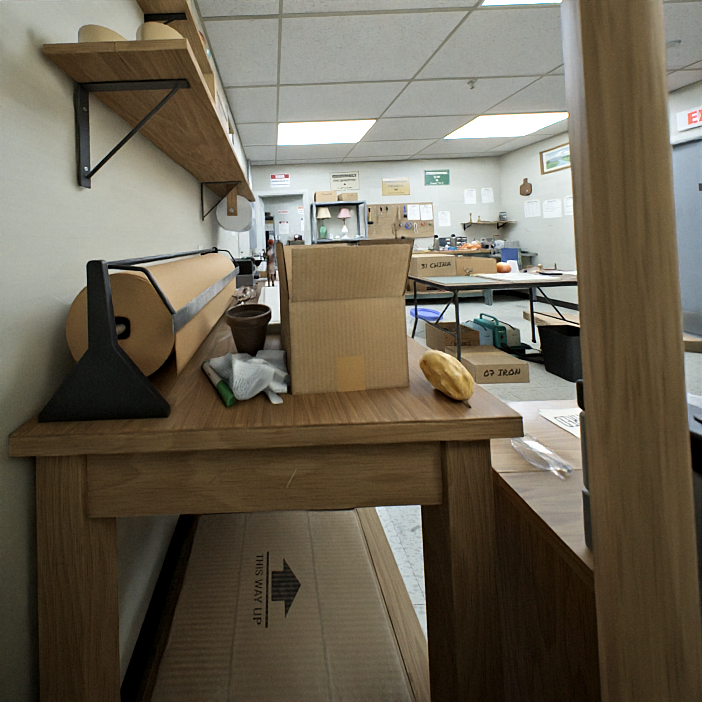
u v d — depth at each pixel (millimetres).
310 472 339
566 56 102
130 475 340
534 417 479
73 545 328
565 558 286
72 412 332
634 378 87
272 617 517
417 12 1370
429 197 4006
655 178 83
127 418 331
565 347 1634
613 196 89
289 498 339
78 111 449
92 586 342
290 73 1837
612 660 95
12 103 345
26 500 343
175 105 537
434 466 339
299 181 4015
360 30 1479
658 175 83
